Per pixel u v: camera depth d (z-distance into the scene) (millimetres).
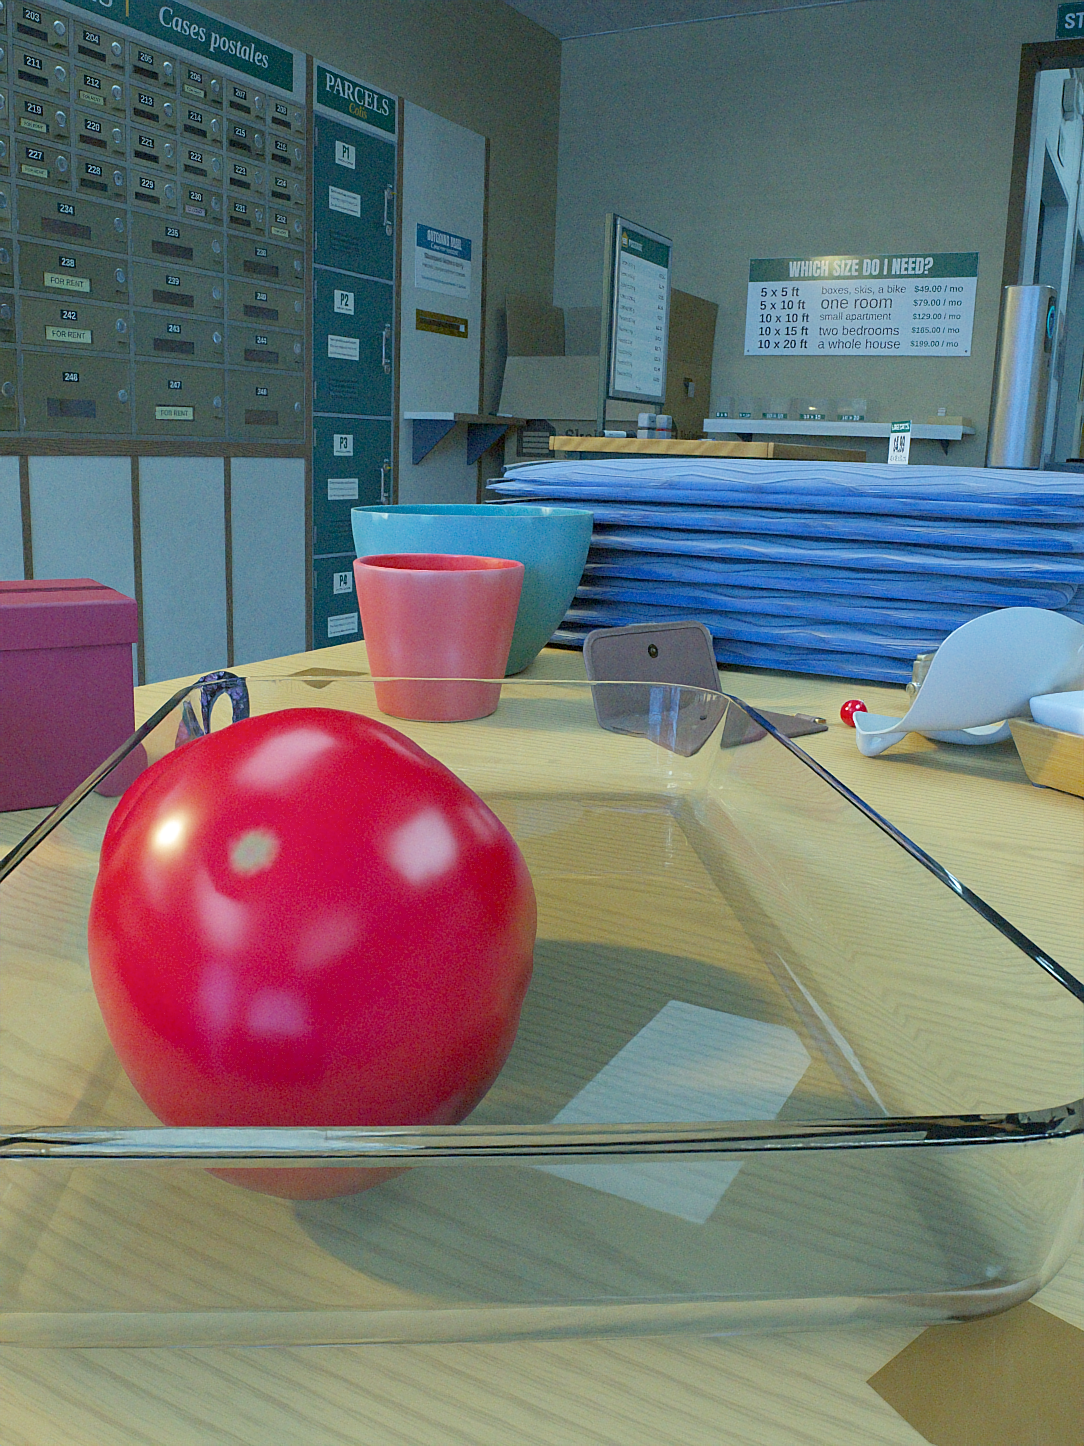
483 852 256
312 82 3256
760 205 4197
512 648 867
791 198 4141
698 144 4262
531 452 4278
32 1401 204
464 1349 222
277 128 3163
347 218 3478
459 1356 220
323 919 237
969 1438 203
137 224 2796
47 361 2629
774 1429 205
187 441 3035
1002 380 991
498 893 254
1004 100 3760
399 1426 203
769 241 4205
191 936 239
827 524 901
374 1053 233
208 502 3140
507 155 4207
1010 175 3793
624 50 4328
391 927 238
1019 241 3808
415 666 721
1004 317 983
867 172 4004
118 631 540
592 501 1095
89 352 2725
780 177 4145
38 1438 196
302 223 3307
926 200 3930
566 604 883
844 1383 216
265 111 3113
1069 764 608
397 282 3733
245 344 3178
